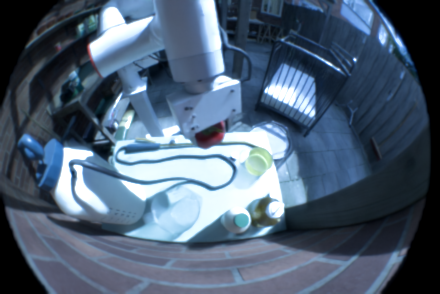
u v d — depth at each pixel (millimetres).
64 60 486
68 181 140
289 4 1885
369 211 106
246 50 2780
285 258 150
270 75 1419
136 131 1454
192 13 92
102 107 1285
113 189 253
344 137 1474
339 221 181
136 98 748
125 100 1314
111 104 1301
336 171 1209
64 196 130
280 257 161
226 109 224
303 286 59
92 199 182
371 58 631
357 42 749
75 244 111
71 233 155
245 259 191
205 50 131
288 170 1232
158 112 1599
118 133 1327
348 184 1109
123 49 137
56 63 392
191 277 125
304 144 1385
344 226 164
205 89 181
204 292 86
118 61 150
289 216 405
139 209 369
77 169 163
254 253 220
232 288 92
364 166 1218
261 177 477
